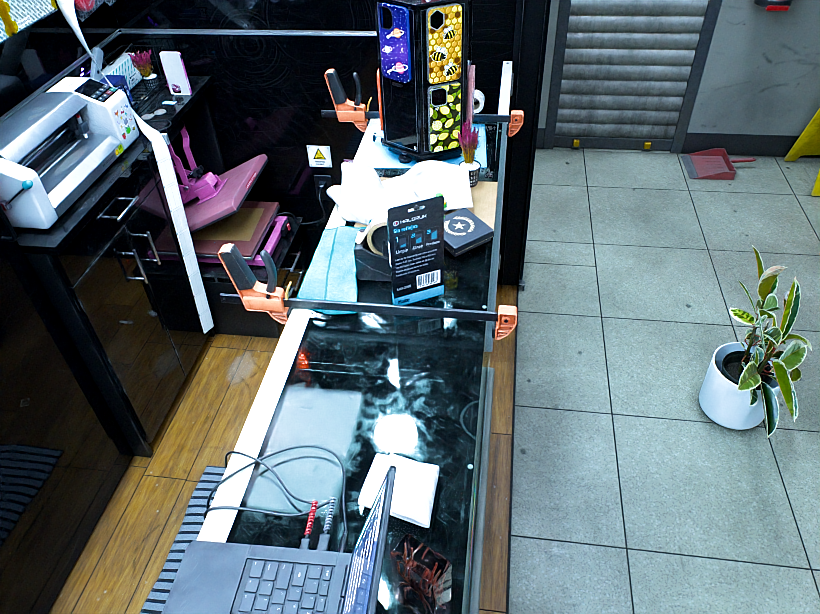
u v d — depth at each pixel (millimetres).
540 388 2349
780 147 3446
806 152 3390
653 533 1917
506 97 1919
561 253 2934
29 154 1746
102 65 2213
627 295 2704
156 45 2276
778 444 2130
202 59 2325
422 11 1324
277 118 2438
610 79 3365
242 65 2318
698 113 3389
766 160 3461
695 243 2949
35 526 1728
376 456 926
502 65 2183
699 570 1829
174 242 2210
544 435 2194
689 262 2849
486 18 2090
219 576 811
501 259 2701
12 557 1651
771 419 1976
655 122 3475
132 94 2266
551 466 2102
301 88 2344
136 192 1961
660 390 2319
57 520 1816
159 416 2191
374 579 586
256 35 2238
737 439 2151
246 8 2181
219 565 821
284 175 2603
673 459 2103
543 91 3431
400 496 856
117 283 1895
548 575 1836
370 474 895
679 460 2100
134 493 2090
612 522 1948
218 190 2385
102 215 1801
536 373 2403
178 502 2059
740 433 2168
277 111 2419
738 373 2141
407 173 1407
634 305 2657
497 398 2322
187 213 2398
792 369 2073
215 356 2537
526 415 2260
